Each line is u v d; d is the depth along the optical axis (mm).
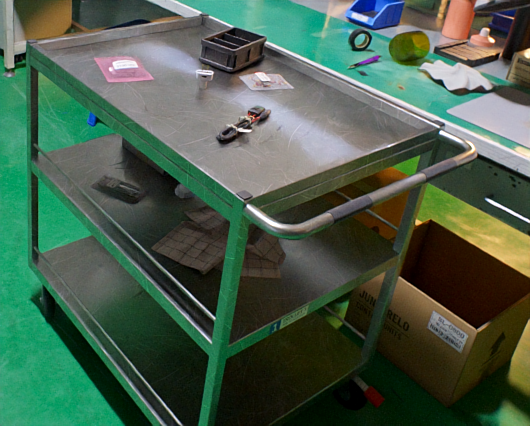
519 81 1680
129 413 1647
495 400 1774
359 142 1321
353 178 1226
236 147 1262
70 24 3763
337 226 1576
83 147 1824
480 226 2527
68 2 3691
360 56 1780
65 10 3697
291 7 2154
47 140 2868
